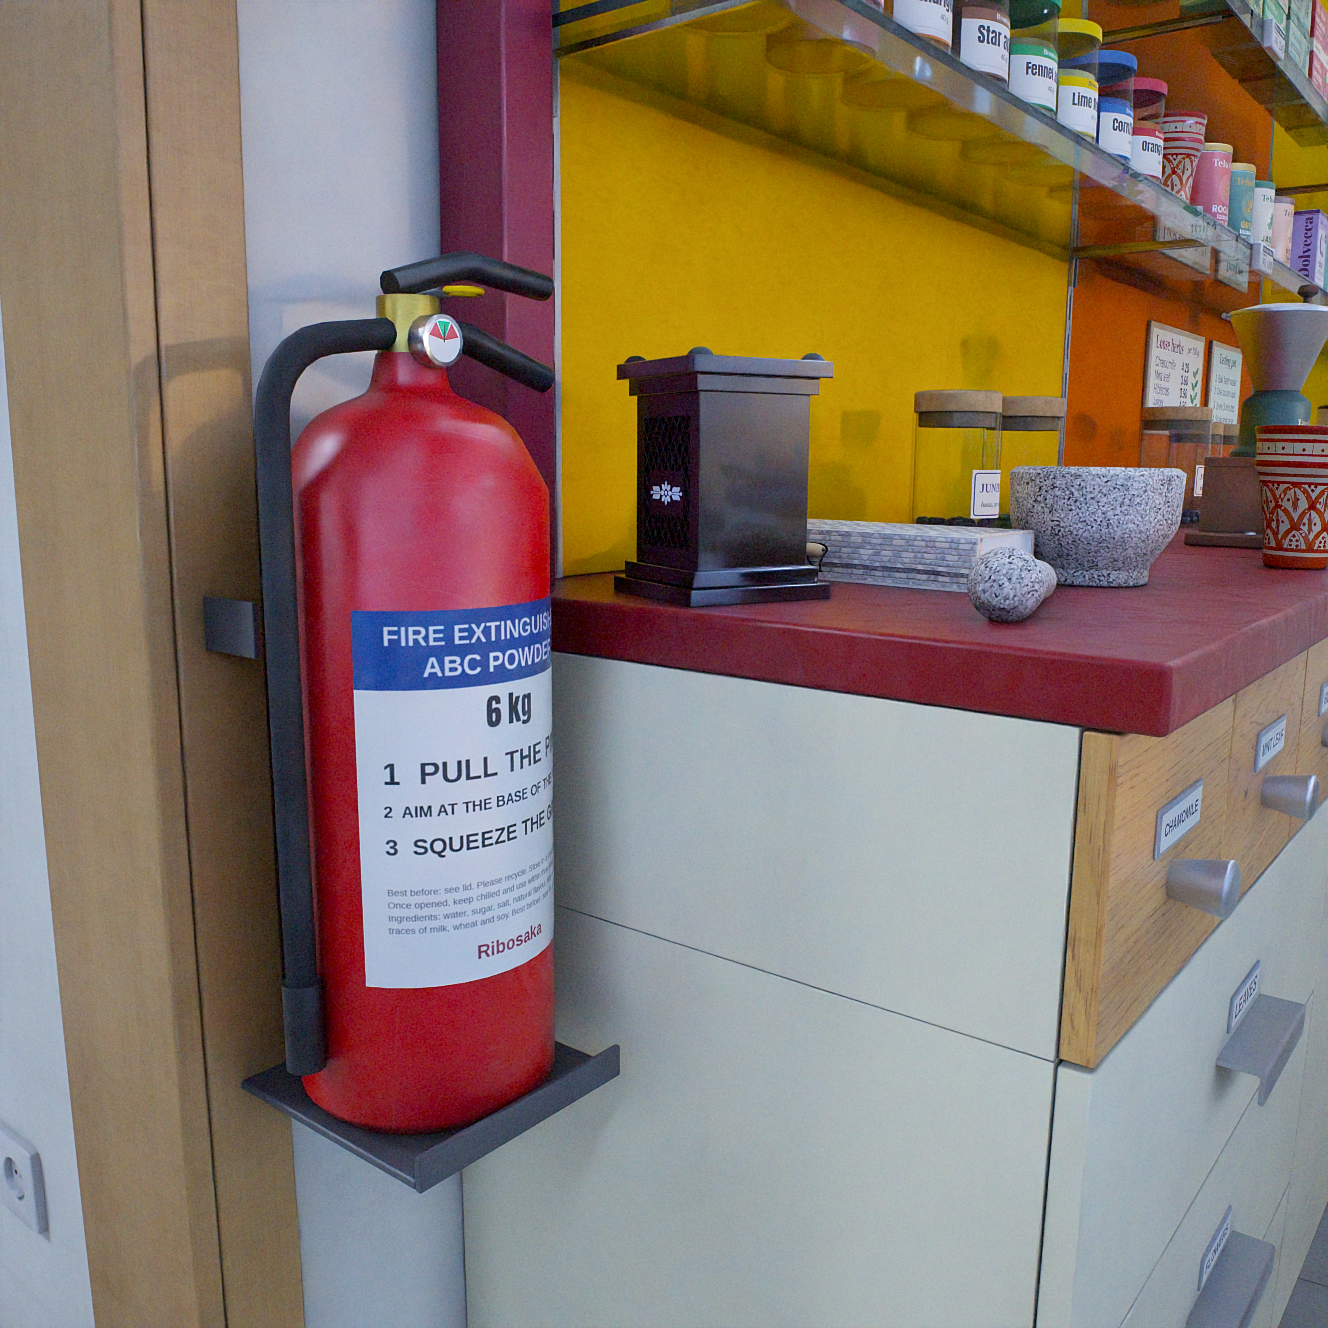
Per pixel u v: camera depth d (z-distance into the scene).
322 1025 0.638
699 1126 0.723
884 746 0.609
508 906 0.646
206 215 0.626
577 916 0.764
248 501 0.666
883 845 0.617
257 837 0.695
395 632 0.595
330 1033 0.646
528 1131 0.823
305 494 0.595
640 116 0.865
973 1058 0.601
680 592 0.702
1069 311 1.560
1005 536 0.800
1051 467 0.814
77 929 0.727
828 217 1.078
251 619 0.624
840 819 0.631
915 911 0.611
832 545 0.842
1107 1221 0.618
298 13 0.666
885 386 1.195
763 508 0.719
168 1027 0.670
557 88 0.789
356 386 0.728
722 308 0.969
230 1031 0.695
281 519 0.585
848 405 1.142
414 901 0.620
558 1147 0.806
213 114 0.622
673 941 0.716
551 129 0.746
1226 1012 0.794
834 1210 0.668
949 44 0.888
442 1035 0.637
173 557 0.635
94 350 0.622
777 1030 0.676
